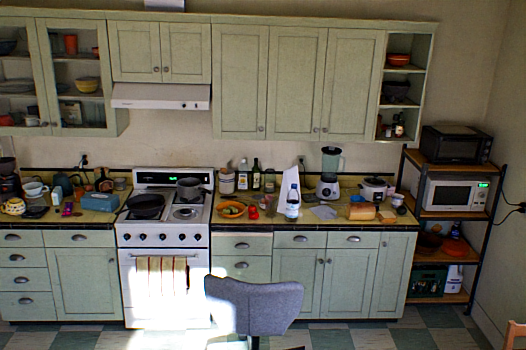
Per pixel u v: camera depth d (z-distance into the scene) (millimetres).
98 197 3041
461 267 3558
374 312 3297
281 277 3146
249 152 3428
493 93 3294
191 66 2838
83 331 3228
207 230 2960
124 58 2798
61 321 3270
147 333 3232
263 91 2914
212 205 3300
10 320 3153
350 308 3281
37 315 3149
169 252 2989
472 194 3187
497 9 3124
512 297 3027
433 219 3200
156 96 2801
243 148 3413
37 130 2934
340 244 3060
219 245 3012
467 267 3636
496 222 3231
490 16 3140
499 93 3216
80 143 3331
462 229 3728
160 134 3338
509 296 3061
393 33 3127
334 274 3160
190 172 3360
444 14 3118
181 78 2855
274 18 2720
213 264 3066
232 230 2936
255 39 2796
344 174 3521
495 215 3245
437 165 3119
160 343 3145
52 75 2806
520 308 2938
